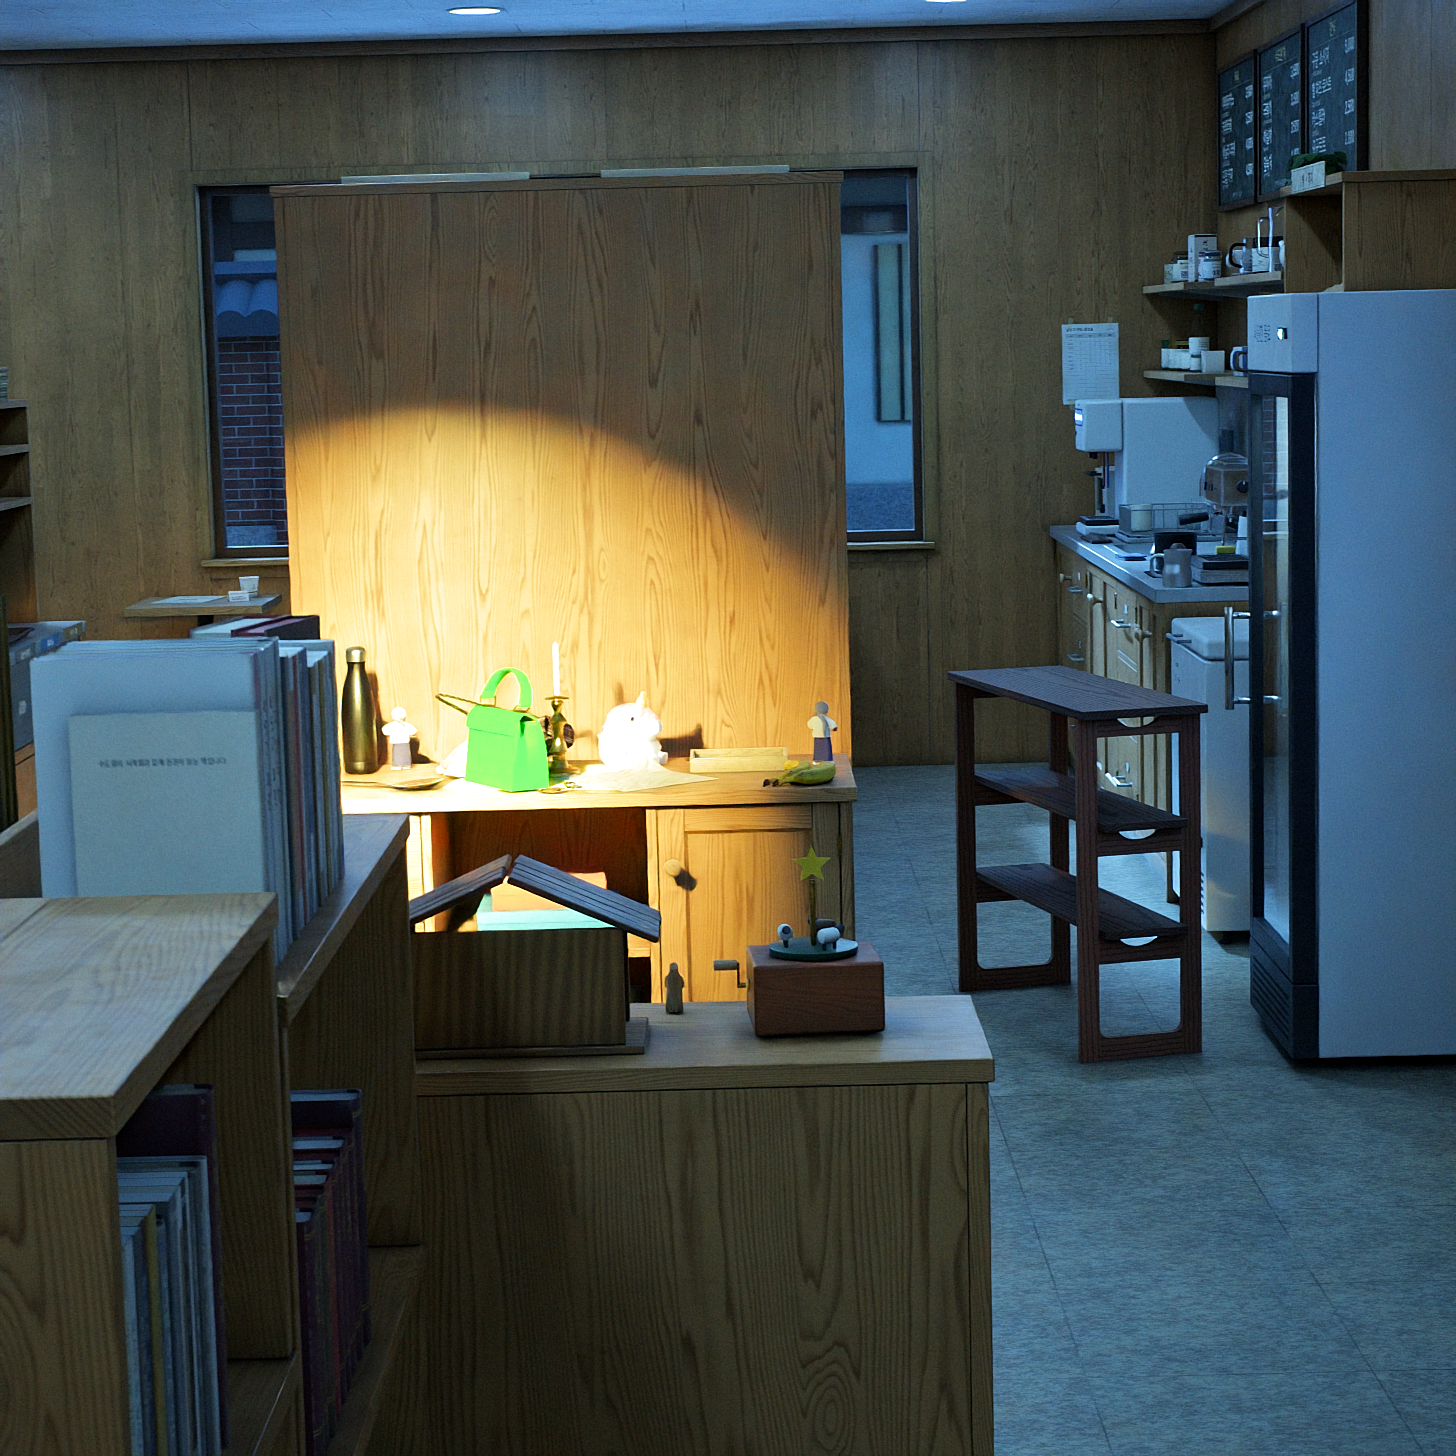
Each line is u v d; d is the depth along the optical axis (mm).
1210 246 10647
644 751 6327
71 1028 1643
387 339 6548
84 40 11041
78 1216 1503
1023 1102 6569
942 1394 2986
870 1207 2962
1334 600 6635
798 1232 2965
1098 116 11379
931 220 11422
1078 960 6881
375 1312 2700
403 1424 2918
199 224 11496
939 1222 2964
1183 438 10803
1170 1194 5847
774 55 11353
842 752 6659
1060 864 7708
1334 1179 5920
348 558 6607
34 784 7737
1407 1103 6478
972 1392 2986
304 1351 2306
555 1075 2946
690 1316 2976
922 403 11515
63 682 2102
